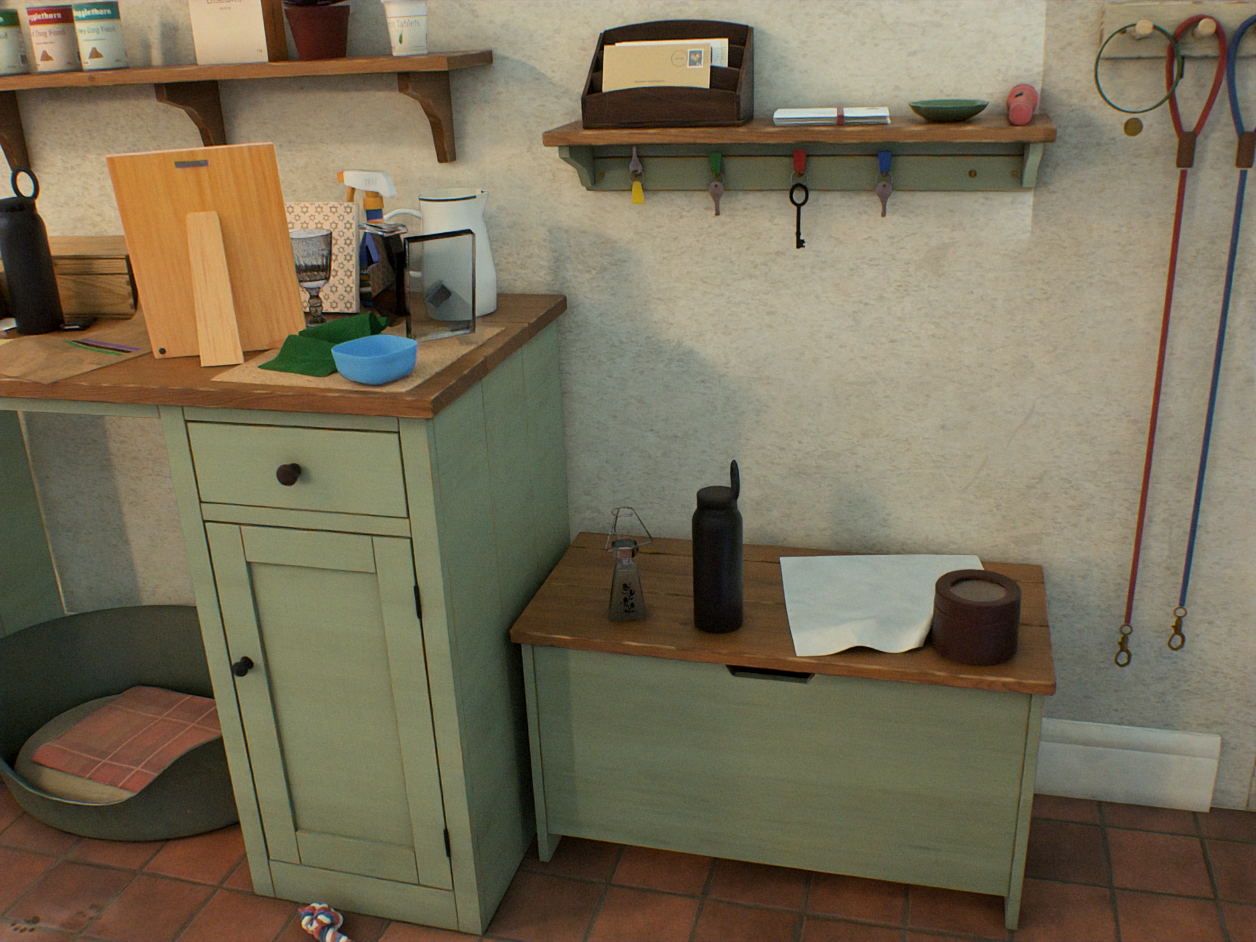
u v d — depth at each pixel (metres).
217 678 1.821
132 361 1.754
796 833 1.871
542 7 1.885
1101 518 1.941
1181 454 1.868
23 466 2.471
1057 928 1.822
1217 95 1.673
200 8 1.921
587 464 2.159
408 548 1.636
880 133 1.652
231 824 2.155
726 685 1.806
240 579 1.737
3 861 2.076
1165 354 1.821
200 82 2.032
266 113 2.078
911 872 1.840
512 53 1.924
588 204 1.983
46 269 1.924
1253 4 1.604
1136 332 1.821
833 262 1.908
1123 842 1.999
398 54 1.847
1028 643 1.740
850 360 1.959
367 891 1.902
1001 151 1.763
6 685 2.352
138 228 1.662
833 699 1.765
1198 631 1.965
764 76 1.833
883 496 2.029
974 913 1.863
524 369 1.906
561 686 1.889
